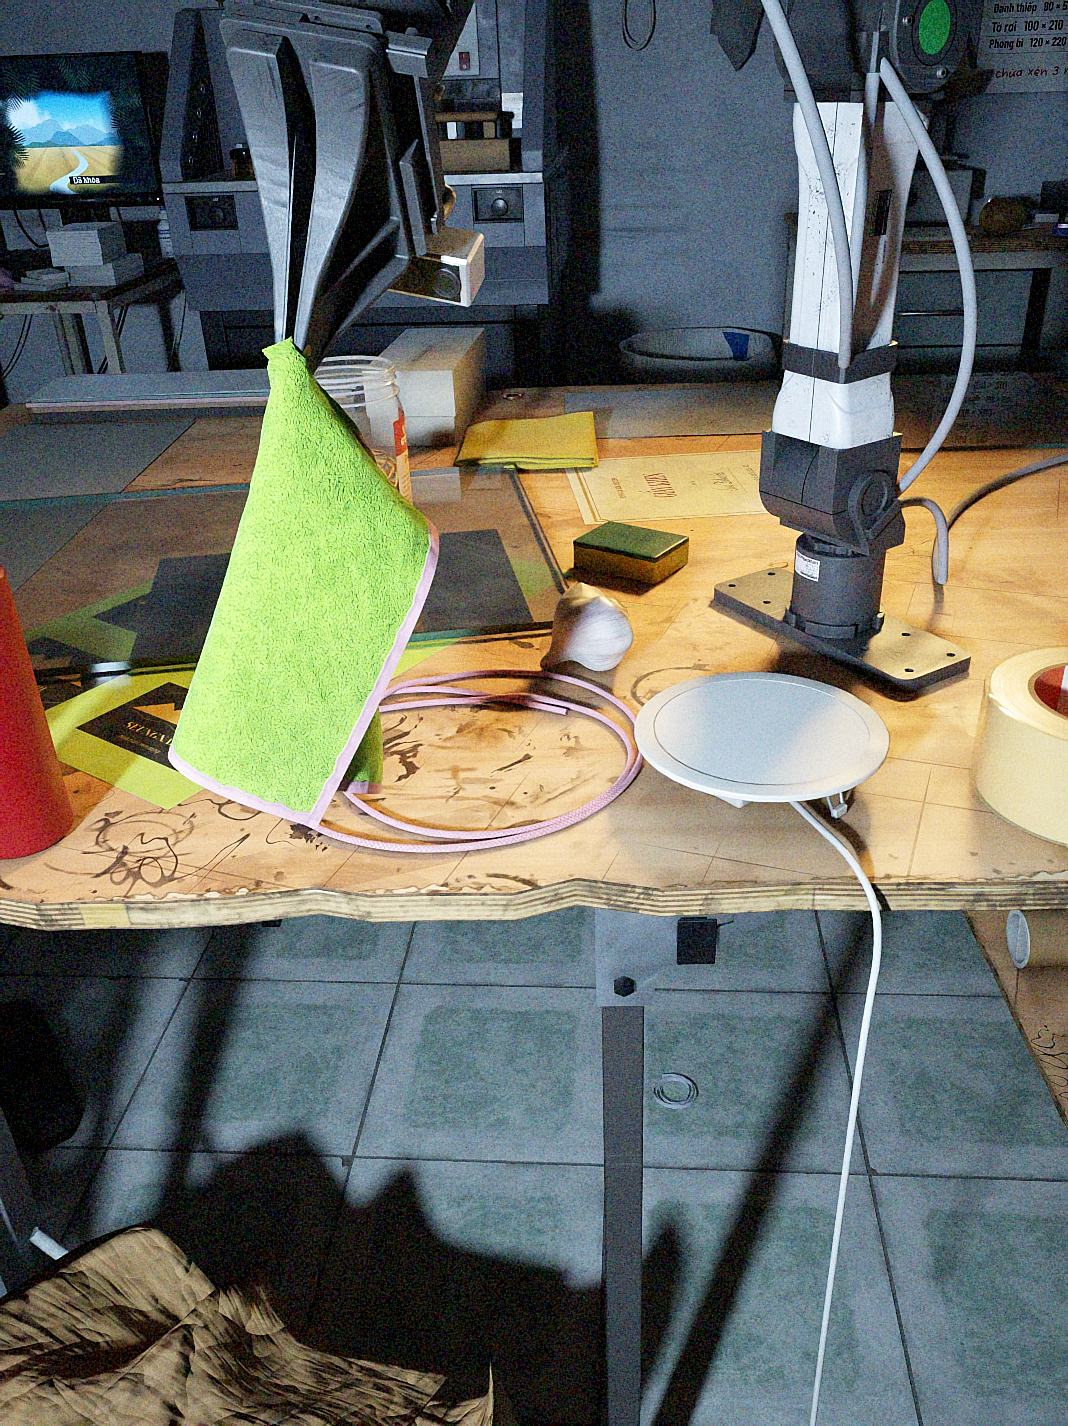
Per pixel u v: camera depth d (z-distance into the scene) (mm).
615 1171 764
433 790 682
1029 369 2723
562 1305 1209
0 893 608
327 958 1695
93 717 773
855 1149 1370
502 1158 1374
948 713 743
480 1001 1607
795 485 771
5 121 2589
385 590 505
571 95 2825
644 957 672
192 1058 1530
